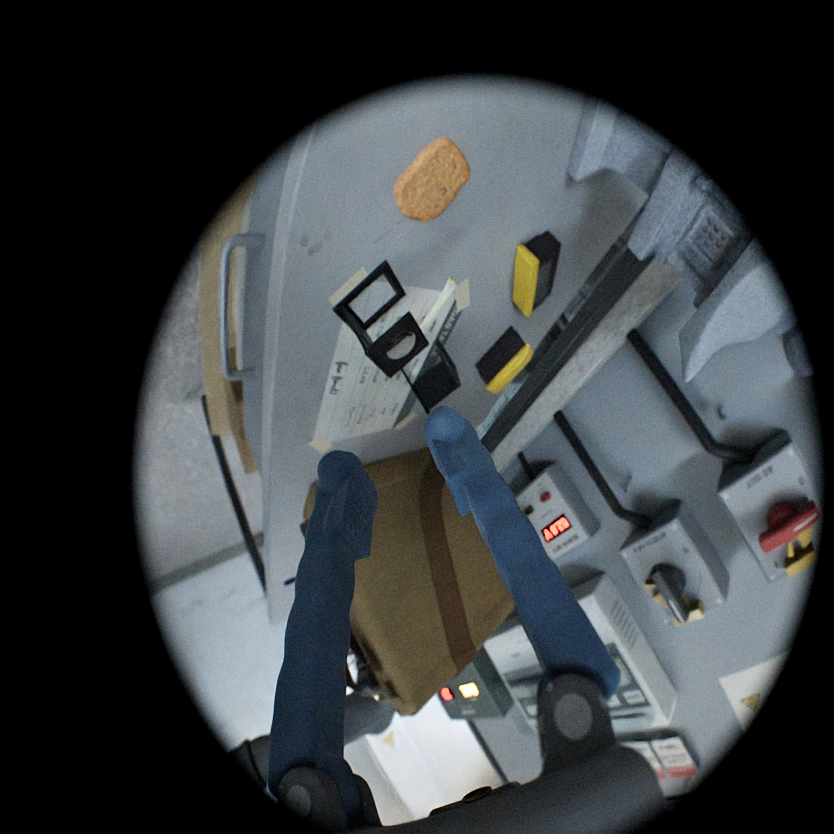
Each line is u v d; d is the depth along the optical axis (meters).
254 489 1.791
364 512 0.148
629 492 0.524
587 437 0.551
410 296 0.294
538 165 0.254
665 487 0.481
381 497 0.496
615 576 0.580
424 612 0.449
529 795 0.055
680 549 0.422
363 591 0.414
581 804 0.051
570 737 0.065
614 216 0.382
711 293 0.207
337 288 0.238
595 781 0.053
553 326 0.575
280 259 0.196
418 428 0.528
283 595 0.774
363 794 0.082
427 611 0.453
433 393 0.406
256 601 2.030
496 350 0.463
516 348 0.449
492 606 0.526
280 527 0.486
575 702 0.070
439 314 0.340
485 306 0.380
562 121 0.224
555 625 0.085
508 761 1.019
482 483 0.123
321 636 0.100
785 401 0.343
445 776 2.122
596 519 0.579
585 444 0.557
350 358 0.308
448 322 0.361
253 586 2.062
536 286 0.357
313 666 0.093
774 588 0.396
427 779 1.935
